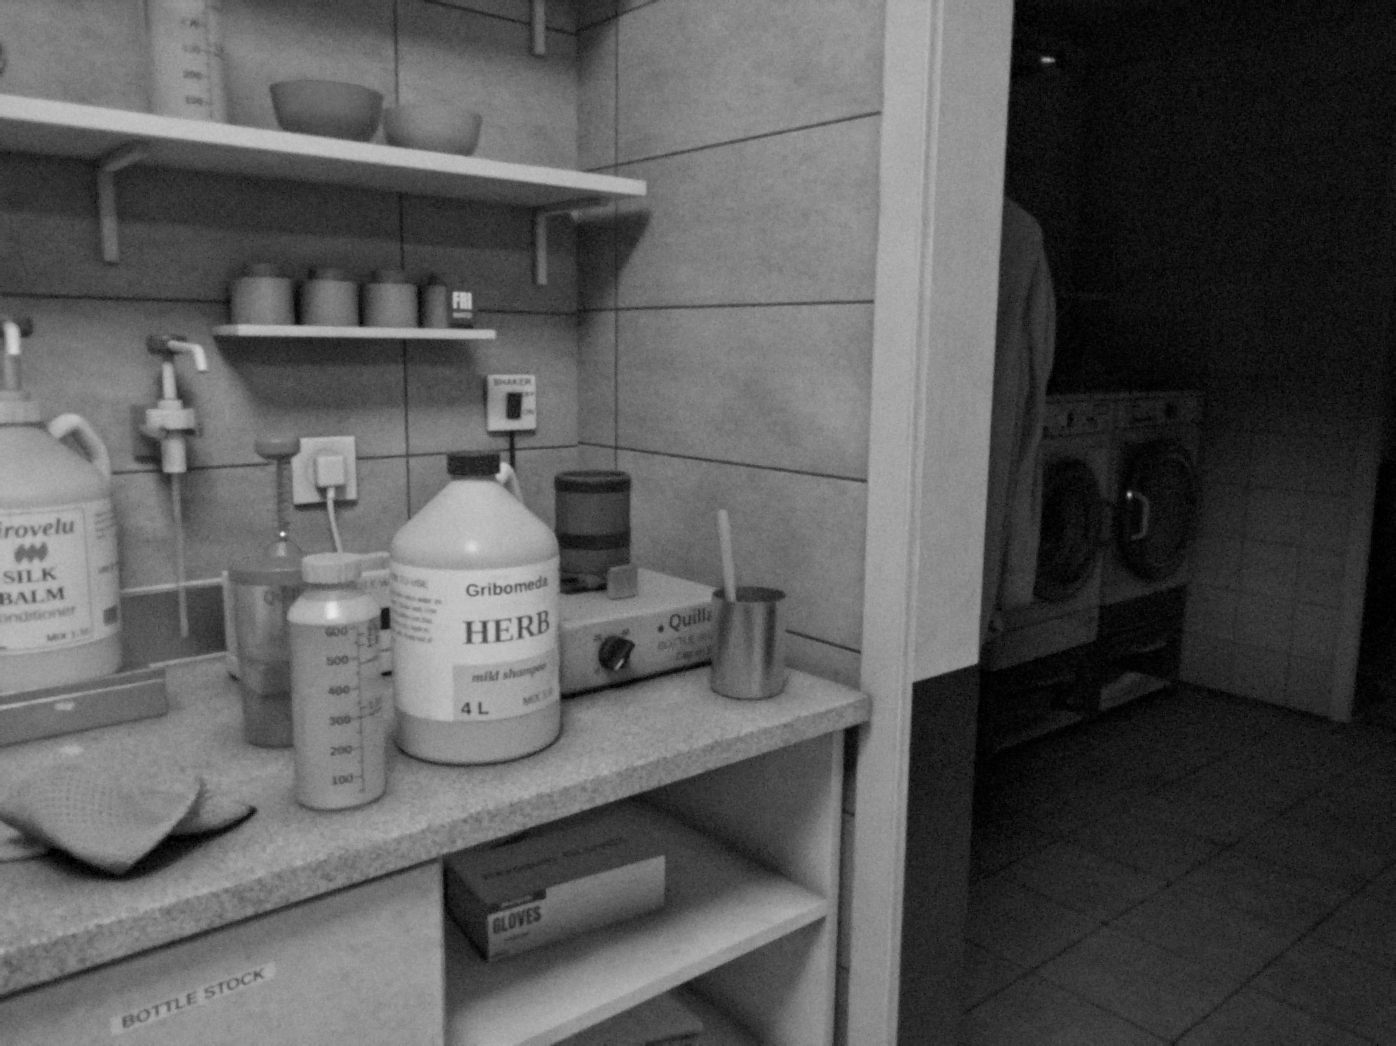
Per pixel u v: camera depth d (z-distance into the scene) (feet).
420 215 4.796
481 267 5.018
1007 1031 6.799
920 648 3.956
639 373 5.038
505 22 4.943
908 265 3.754
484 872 3.953
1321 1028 6.870
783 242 4.256
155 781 3.140
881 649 4.002
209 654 4.376
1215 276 13.257
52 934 2.332
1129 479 12.062
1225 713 12.838
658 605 4.161
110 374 4.086
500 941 3.768
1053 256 14.285
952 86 3.681
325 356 4.602
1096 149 14.283
